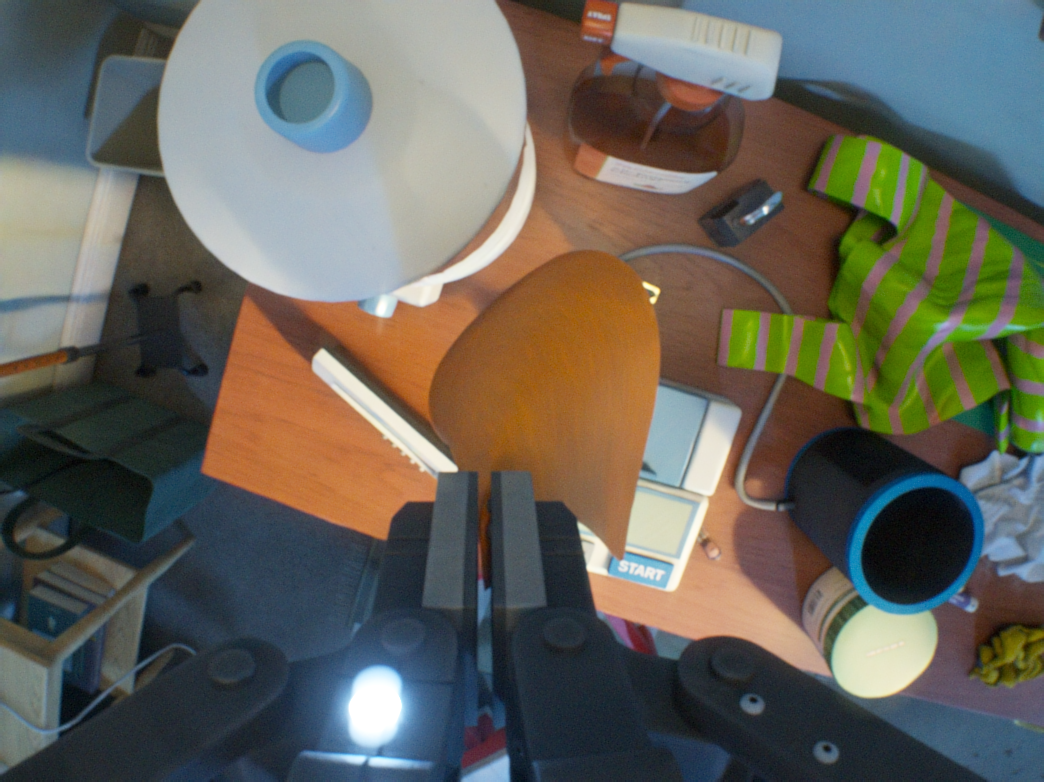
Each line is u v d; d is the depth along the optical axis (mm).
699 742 69
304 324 563
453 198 287
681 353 561
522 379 157
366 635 76
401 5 271
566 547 102
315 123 247
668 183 459
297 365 569
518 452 134
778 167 532
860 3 358
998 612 599
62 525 1501
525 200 468
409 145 279
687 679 72
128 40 1178
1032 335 468
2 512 1266
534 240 547
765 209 449
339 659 79
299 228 288
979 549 440
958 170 558
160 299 1346
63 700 1624
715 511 584
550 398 158
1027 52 322
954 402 524
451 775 80
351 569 1525
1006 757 1602
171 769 57
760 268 547
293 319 562
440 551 94
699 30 253
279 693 68
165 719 62
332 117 247
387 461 582
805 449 566
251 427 579
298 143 262
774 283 549
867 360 550
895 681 527
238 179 284
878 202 472
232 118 278
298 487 588
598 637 78
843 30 401
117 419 1300
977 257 502
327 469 584
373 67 273
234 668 68
